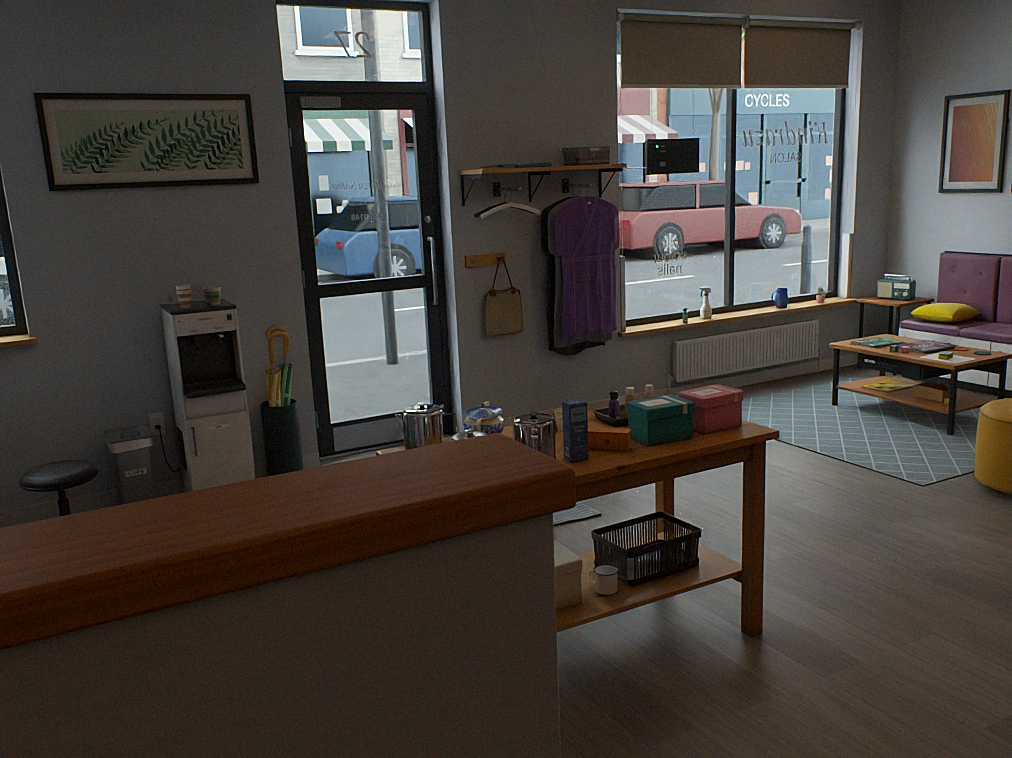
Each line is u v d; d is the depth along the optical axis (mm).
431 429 3000
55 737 471
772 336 7032
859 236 7417
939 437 5596
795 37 6806
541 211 5971
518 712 611
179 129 4831
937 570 3844
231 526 511
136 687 486
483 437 660
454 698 584
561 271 5899
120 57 4653
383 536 529
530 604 600
